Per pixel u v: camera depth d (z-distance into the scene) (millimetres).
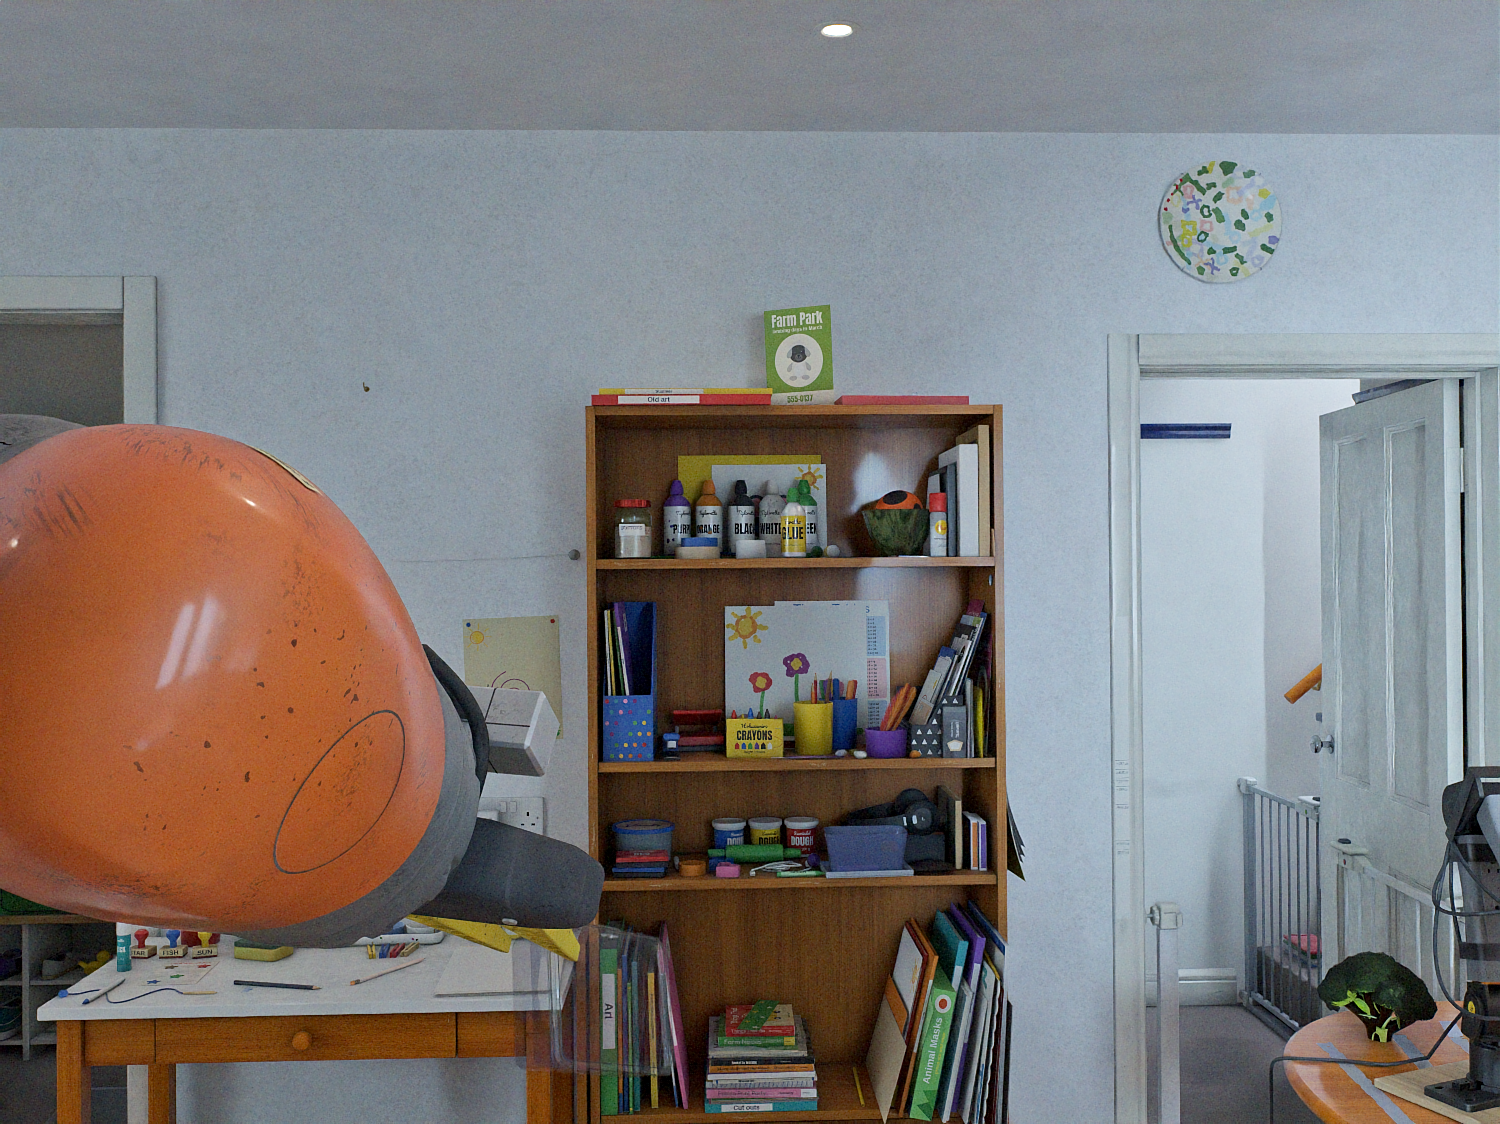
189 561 312
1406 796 3448
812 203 2996
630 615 2949
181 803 316
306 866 368
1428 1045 2113
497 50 2518
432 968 2656
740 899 2963
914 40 2486
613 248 2978
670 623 2960
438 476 2960
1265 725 4753
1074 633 3012
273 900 372
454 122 2918
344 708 347
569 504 2970
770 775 2967
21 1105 3906
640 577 2959
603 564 2686
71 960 4372
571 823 2966
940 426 2953
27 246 2928
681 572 2962
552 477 2969
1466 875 1904
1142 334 3004
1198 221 3024
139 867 319
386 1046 2481
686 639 2962
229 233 2945
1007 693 3006
